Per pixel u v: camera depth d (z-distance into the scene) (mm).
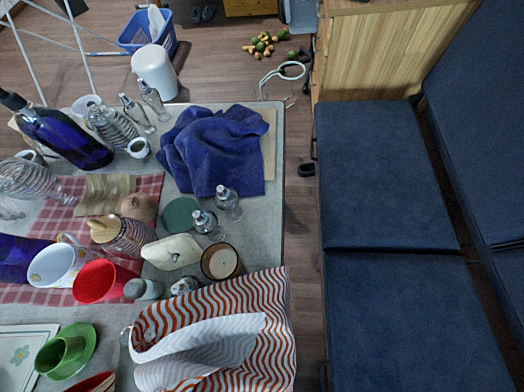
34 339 438
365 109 1043
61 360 381
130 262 492
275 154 592
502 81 664
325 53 1041
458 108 803
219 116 626
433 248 767
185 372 336
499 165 648
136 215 475
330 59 1064
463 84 788
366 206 829
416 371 614
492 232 668
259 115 606
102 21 2475
